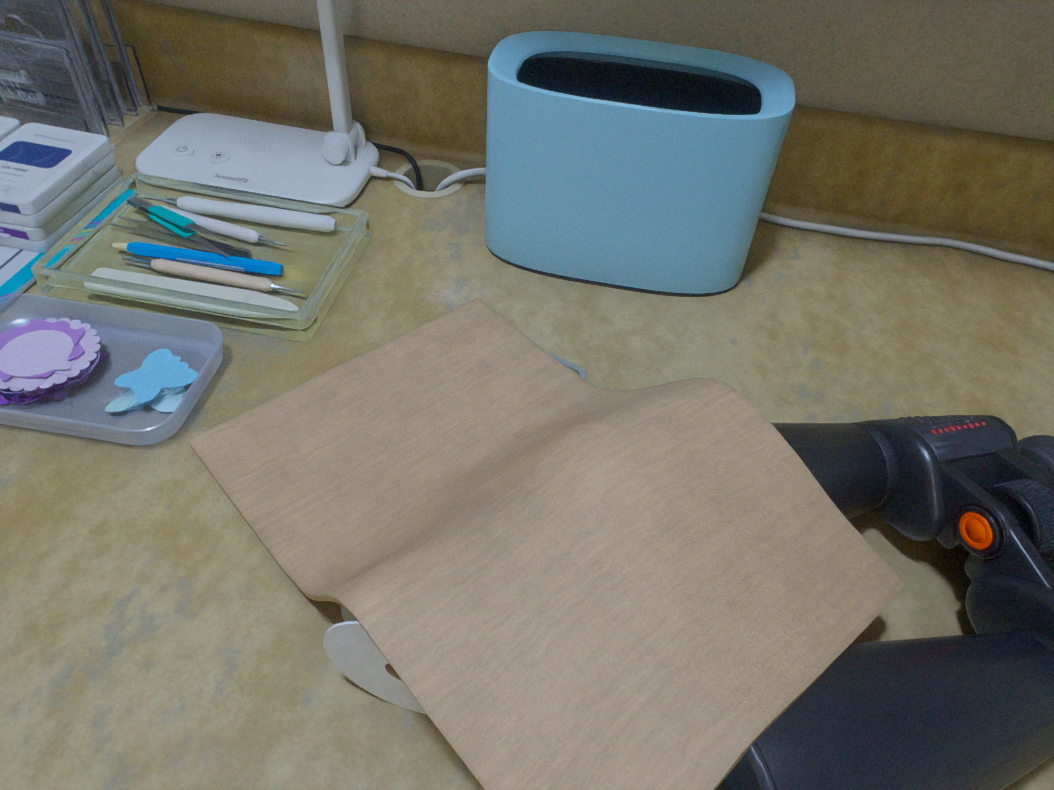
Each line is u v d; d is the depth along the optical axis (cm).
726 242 56.6
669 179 53.1
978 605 39.4
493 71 52.5
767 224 67.3
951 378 55.2
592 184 54.4
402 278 59.8
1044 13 56.3
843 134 63.0
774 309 59.5
